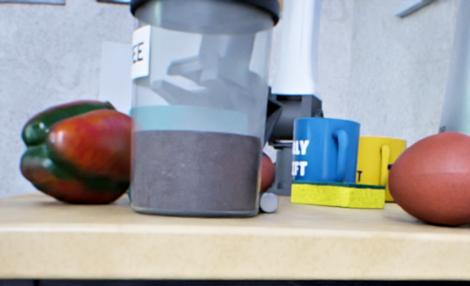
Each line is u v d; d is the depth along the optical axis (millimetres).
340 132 610
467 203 328
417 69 1144
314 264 272
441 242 292
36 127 334
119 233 241
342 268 277
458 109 438
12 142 1268
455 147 326
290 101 821
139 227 244
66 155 328
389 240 282
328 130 633
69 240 235
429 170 329
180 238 250
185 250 252
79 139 331
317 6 805
